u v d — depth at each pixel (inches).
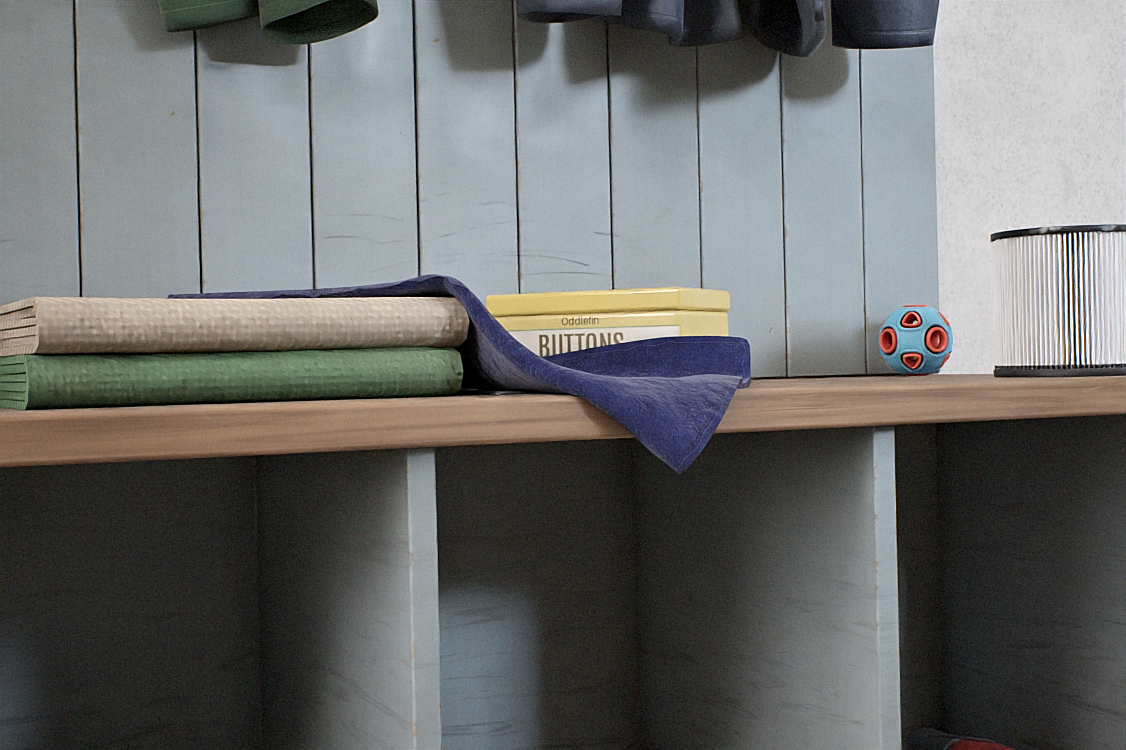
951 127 66.88
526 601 56.79
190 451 35.99
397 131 55.22
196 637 51.51
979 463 62.72
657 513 57.14
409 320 41.68
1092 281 51.02
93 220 50.60
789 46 61.25
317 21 51.90
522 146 57.36
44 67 49.94
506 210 57.04
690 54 60.52
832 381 54.12
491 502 56.20
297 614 48.27
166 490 51.11
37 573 49.32
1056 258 51.54
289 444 37.02
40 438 34.54
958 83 67.06
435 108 55.84
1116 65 71.10
